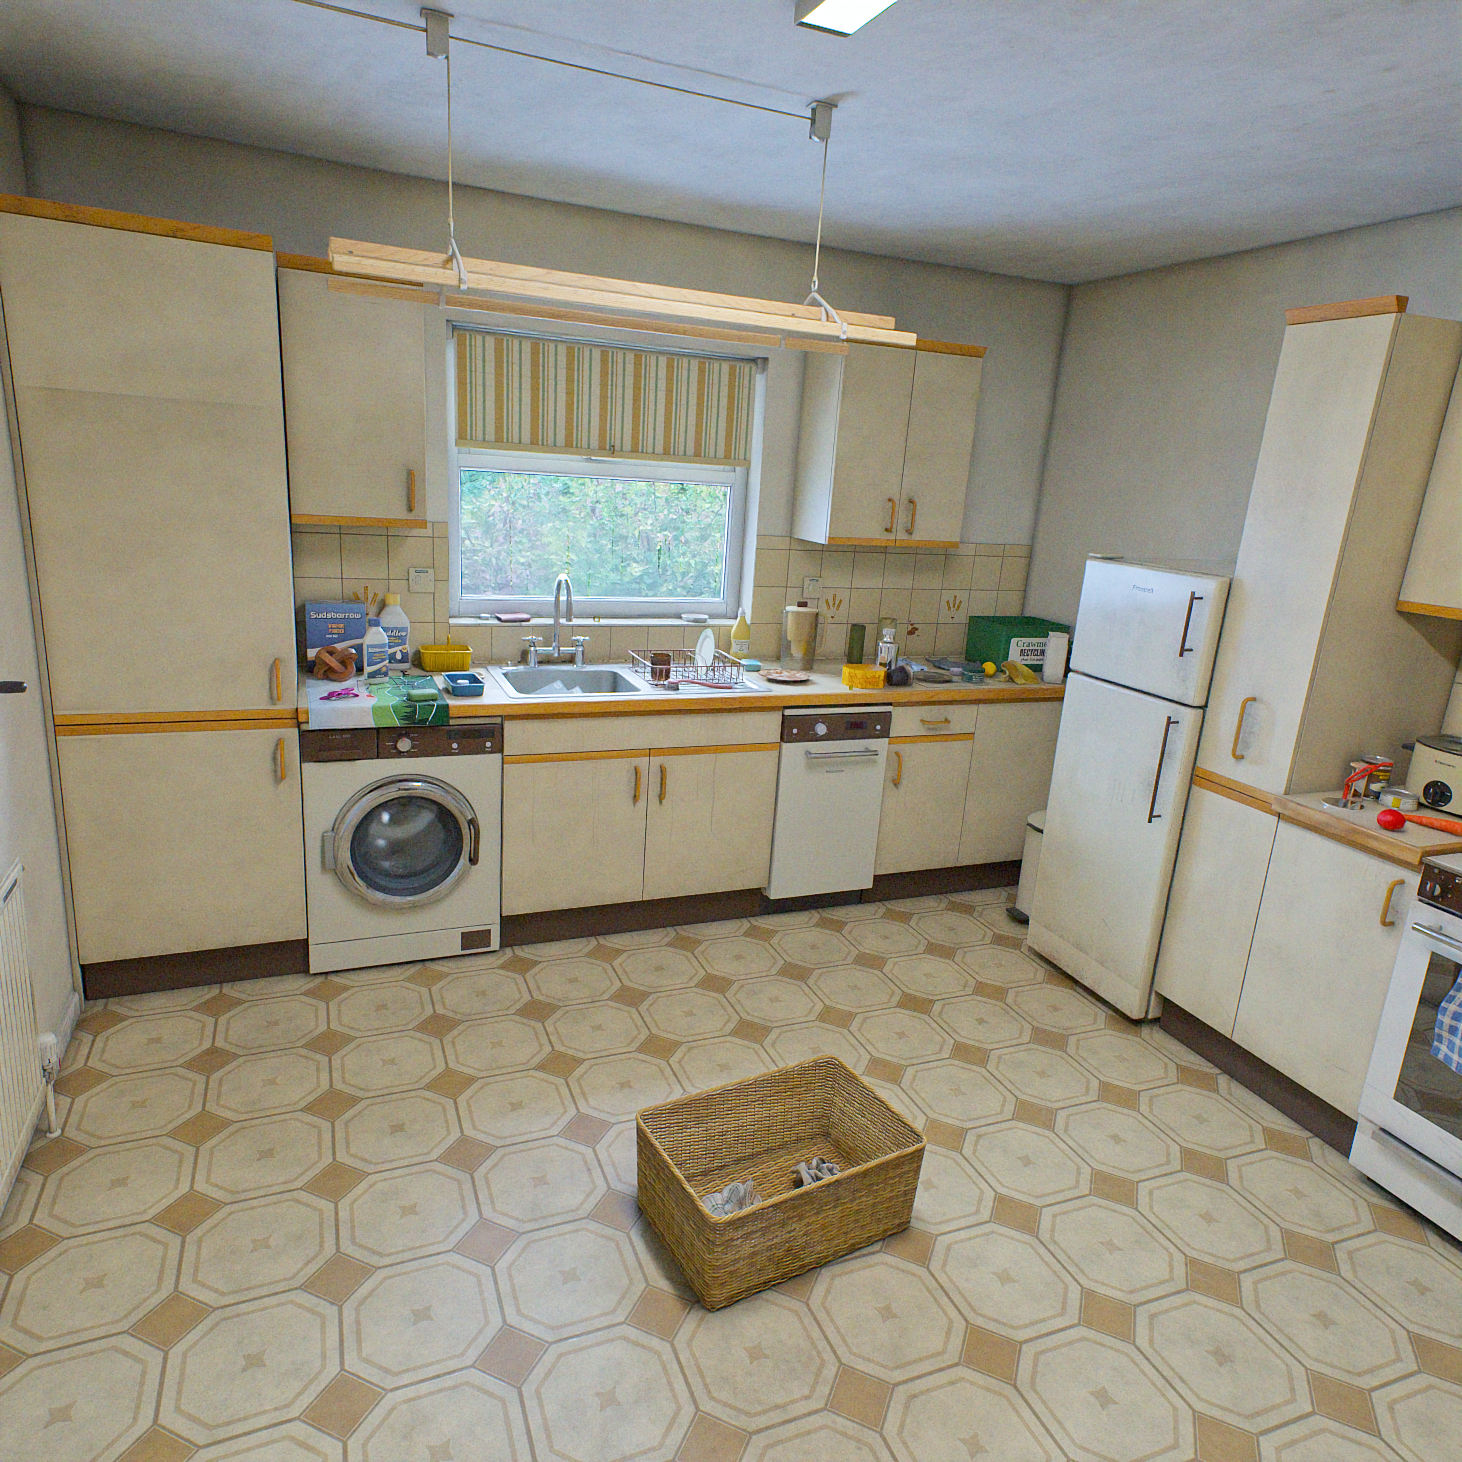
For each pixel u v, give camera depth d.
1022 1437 1.871
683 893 3.663
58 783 2.810
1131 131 2.398
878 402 3.725
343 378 3.037
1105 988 3.359
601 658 3.907
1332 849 2.654
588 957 3.485
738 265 3.716
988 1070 2.990
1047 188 2.892
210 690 2.887
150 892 2.971
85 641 2.740
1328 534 2.632
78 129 2.914
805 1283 2.172
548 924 3.555
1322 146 2.437
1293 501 2.719
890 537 3.896
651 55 2.132
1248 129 2.348
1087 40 1.930
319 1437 1.784
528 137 2.750
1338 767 2.831
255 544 2.832
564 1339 1.999
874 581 4.281
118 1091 2.647
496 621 3.746
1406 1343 2.152
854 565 4.224
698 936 3.692
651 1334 2.023
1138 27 1.866
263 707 2.952
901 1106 2.791
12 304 2.499
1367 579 2.672
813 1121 2.603
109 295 2.564
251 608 2.871
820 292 3.862
